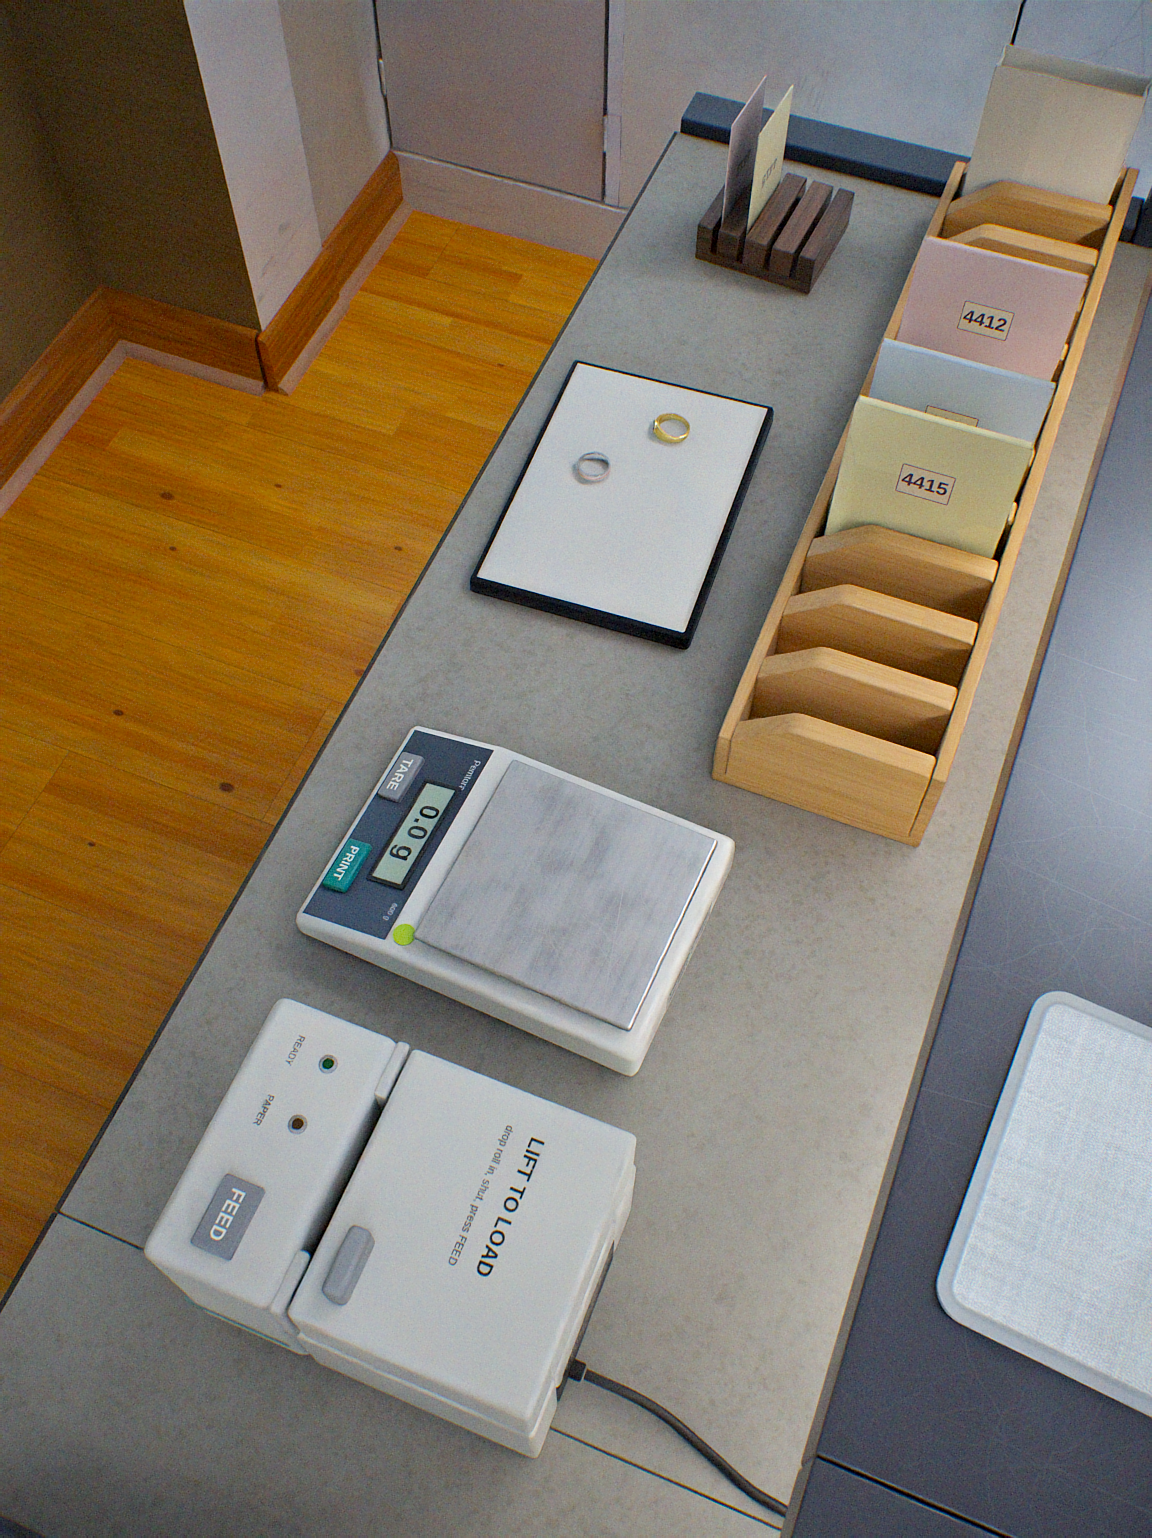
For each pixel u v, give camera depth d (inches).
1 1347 26.60
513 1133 23.86
